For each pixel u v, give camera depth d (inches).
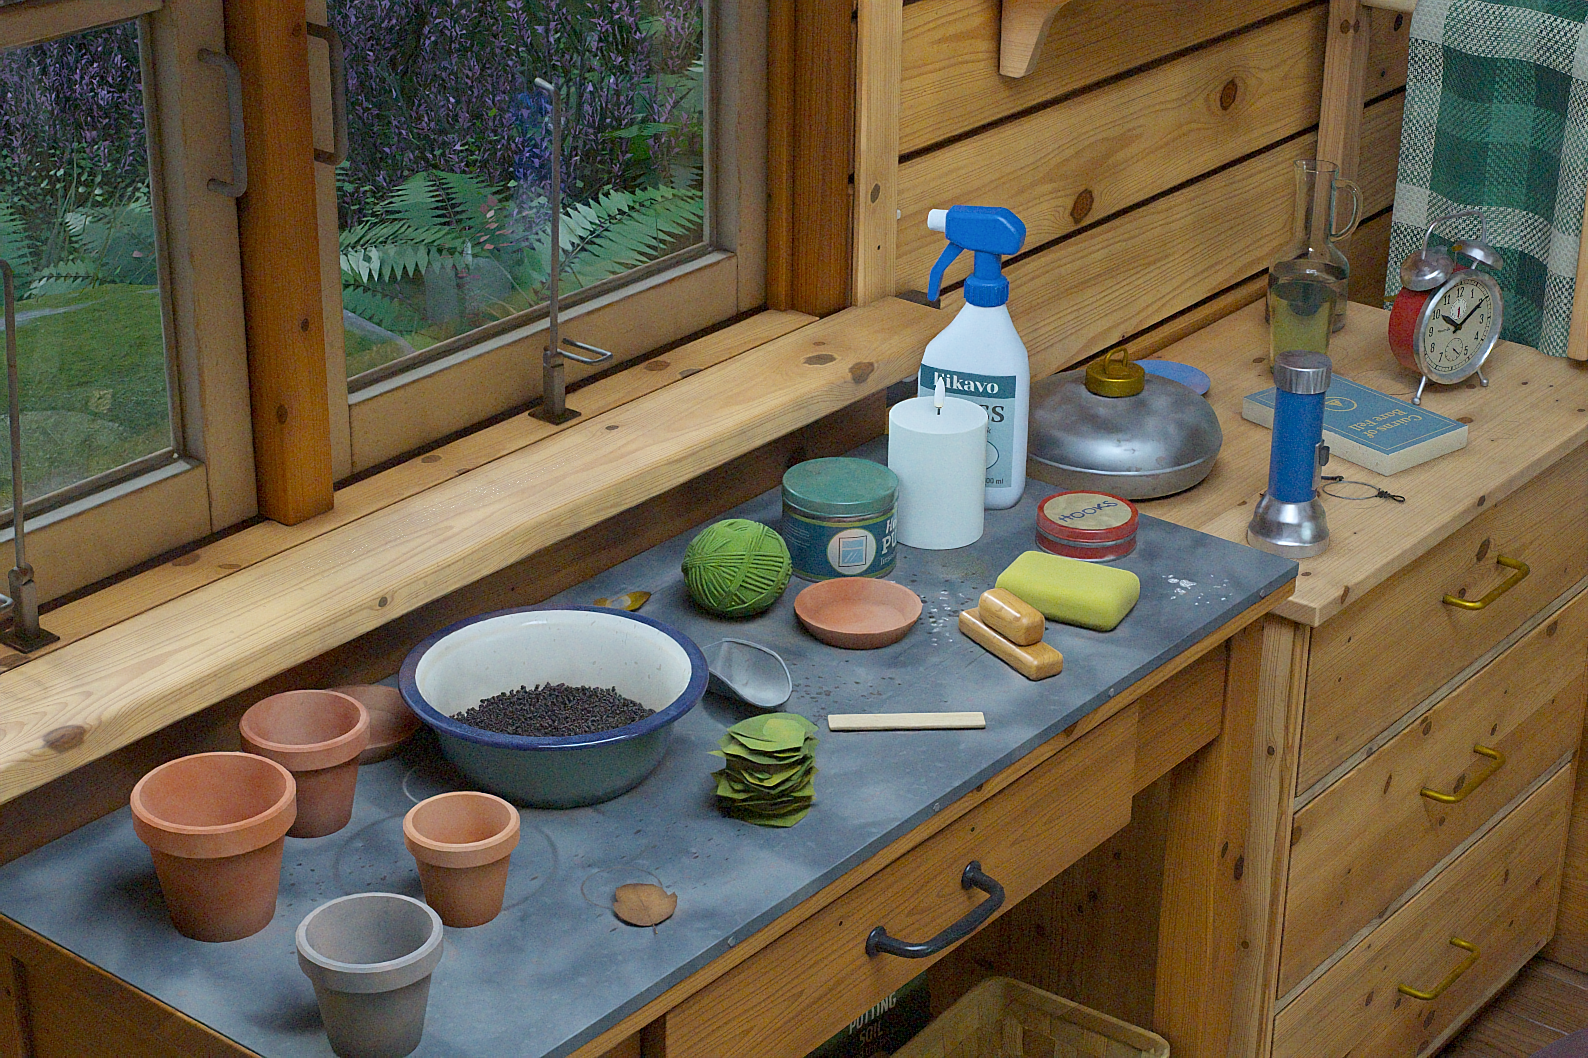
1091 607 86.01
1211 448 103.32
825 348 95.17
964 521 91.34
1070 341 111.20
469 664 80.11
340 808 75.05
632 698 80.74
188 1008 67.98
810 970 75.16
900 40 96.38
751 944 72.19
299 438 81.23
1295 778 99.53
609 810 76.57
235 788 72.00
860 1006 77.64
